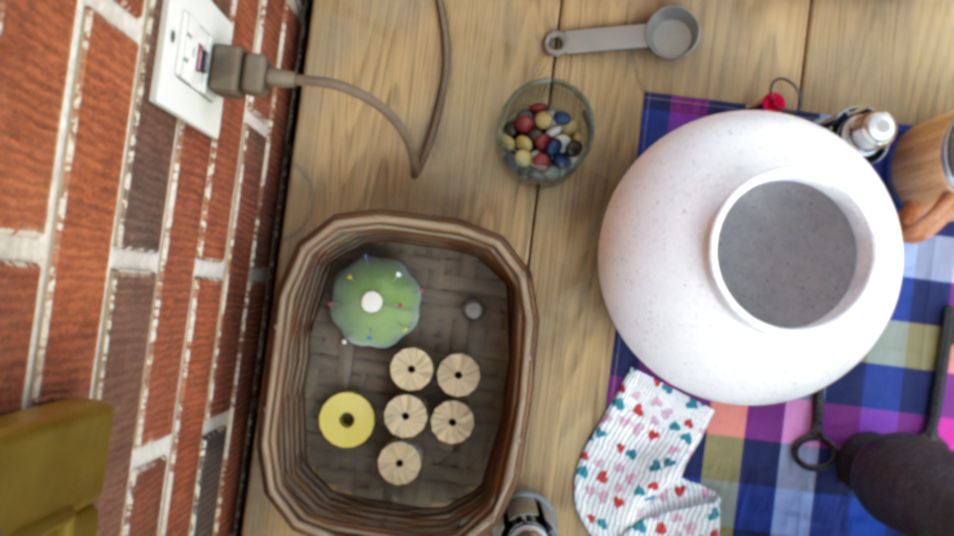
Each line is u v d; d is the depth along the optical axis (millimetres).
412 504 777
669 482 753
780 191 752
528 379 683
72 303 429
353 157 788
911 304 783
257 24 692
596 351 783
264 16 694
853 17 792
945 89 790
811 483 779
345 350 780
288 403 727
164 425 584
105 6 432
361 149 788
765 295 767
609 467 772
